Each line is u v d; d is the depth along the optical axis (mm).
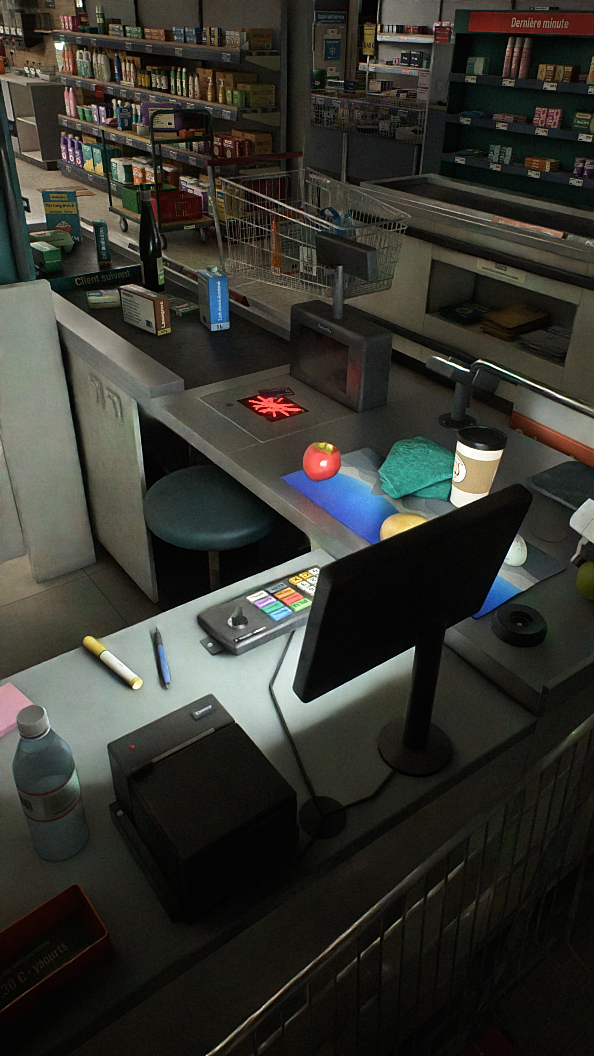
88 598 2593
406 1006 1367
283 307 5211
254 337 2266
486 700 1129
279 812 843
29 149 9632
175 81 6799
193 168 7579
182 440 2425
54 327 2268
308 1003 721
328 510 1474
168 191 6622
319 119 9048
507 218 3521
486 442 1412
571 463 1636
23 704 1092
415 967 1298
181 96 6679
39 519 2539
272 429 1764
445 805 1052
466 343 3867
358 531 1415
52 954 813
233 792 845
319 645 852
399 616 925
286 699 1122
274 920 905
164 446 2560
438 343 3998
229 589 1334
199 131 6012
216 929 841
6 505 2459
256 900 869
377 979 1213
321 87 9749
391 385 1989
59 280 2588
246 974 927
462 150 4279
